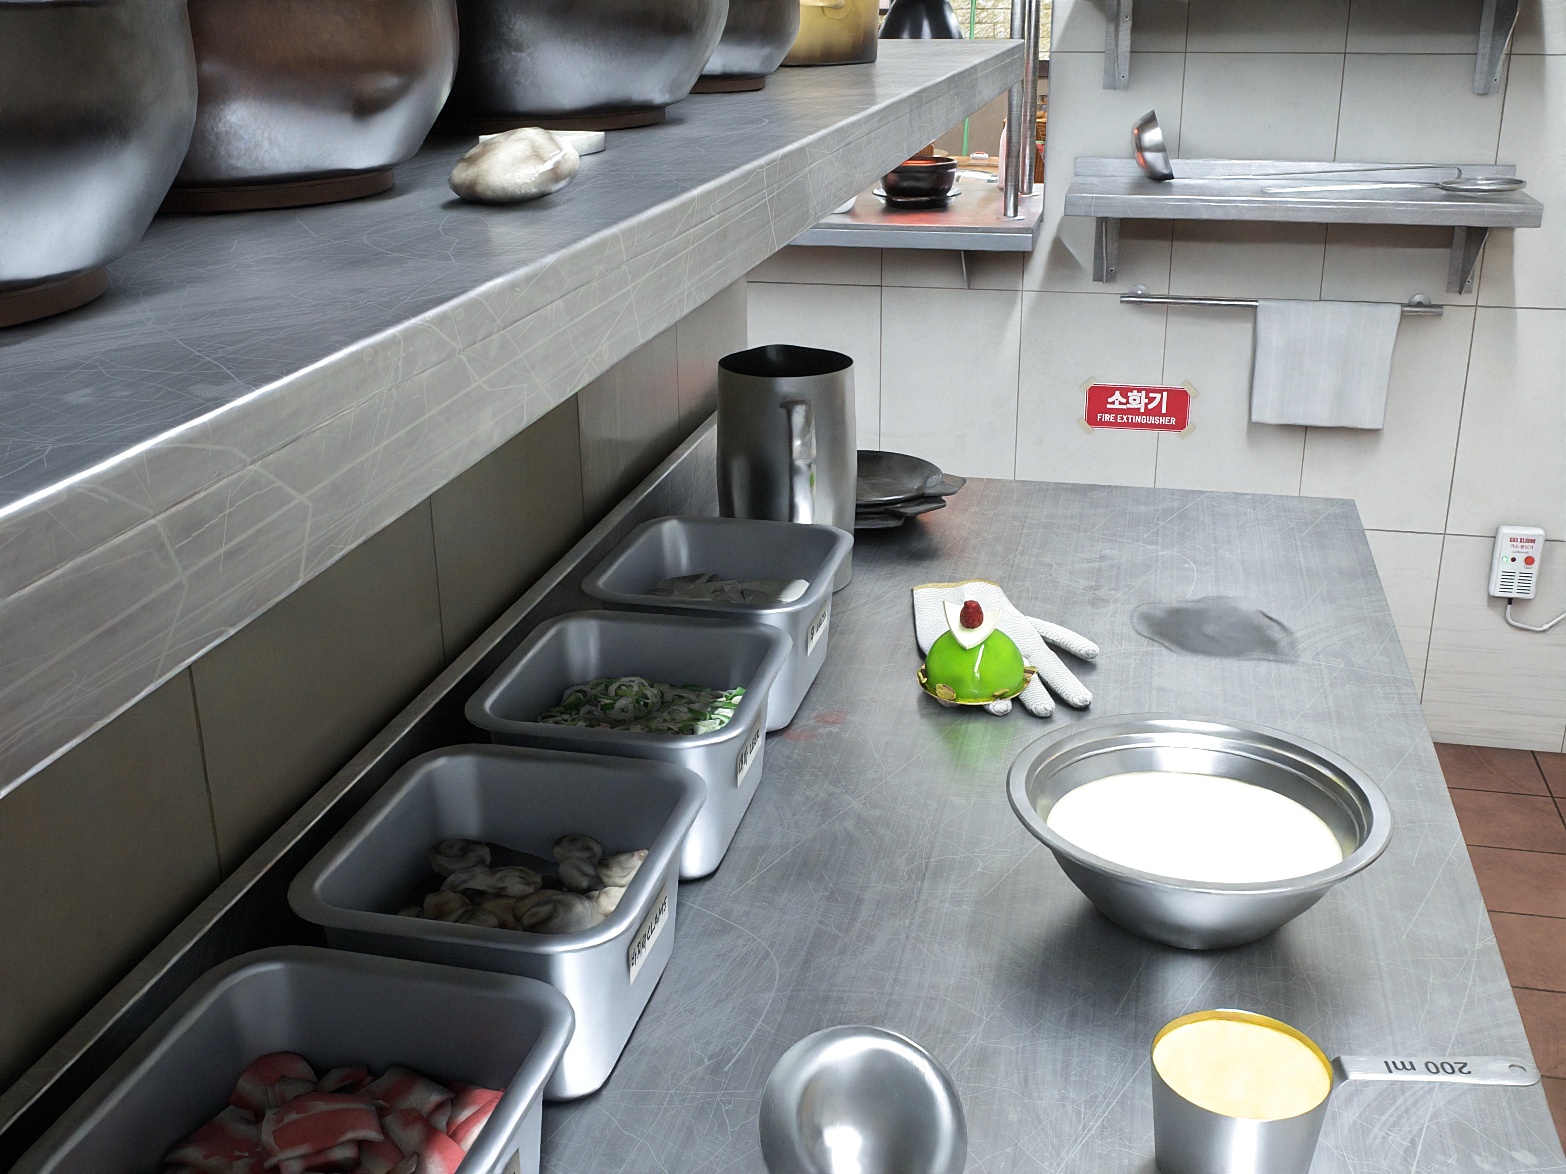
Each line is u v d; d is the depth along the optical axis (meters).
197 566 0.233
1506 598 2.829
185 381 0.252
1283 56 2.611
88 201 0.283
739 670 1.007
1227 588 1.330
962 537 1.456
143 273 0.345
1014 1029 0.780
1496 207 2.387
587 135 0.557
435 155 0.564
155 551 0.222
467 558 0.995
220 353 0.270
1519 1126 0.709
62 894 0.633
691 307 0.472
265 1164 0.600
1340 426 2.732
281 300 0.314
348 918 0.694
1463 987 0.807
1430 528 2.818
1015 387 2.898
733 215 0.510
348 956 0.667
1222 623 1.259
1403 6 2.546
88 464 0.210
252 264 0.354
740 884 0.907
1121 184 2.623
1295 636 1.233
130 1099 0.594
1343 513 1.509
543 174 0.426
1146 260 2.771
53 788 0.623
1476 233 2.550
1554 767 2.849
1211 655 1.201
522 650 0.968
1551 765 2.857
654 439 1.355
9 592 0.194
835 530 1.169
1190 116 2.675
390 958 0.666
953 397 2.931
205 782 0.727
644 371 1.315
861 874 0.915
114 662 0.215
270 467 0.250
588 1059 0.717
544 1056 0.604
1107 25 2.653
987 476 2.967
